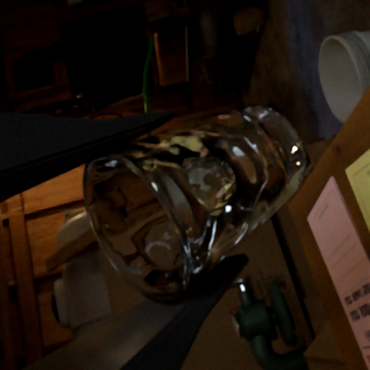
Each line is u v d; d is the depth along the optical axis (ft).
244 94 15.063
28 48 16.836
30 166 0.406
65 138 0.432
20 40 17.323
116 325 0.512
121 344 0.447
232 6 13.234
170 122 15.832
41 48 15.915
